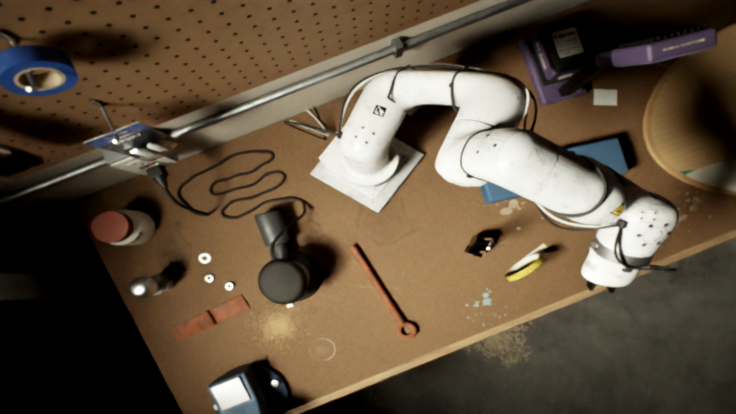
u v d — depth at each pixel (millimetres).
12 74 415
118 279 993
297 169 1005
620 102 1015
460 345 992
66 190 928
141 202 1000
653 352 1887
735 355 1889
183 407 983
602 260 635
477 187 1006
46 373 1870
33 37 434
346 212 1002
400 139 1009
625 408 1877
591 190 533
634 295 1896
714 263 1903
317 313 993
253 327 991
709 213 1006
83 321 1344
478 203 1004
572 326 1889
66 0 405
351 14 626
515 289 997
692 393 1881
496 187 955
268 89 824
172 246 997
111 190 1001
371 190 986
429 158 1008
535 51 986
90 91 563
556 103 1014
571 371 1882
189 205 1000
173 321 990
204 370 987
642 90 1016
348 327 992
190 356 988
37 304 1085
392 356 990
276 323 991
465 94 612
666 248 1003
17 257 1296
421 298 995
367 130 710
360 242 999
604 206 543
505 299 996
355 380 988
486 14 830
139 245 996
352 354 990
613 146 960
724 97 954
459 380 1878
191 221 999
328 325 992
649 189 1008
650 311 1894
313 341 990
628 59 677
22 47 410
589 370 1883
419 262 998
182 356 988
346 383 987
